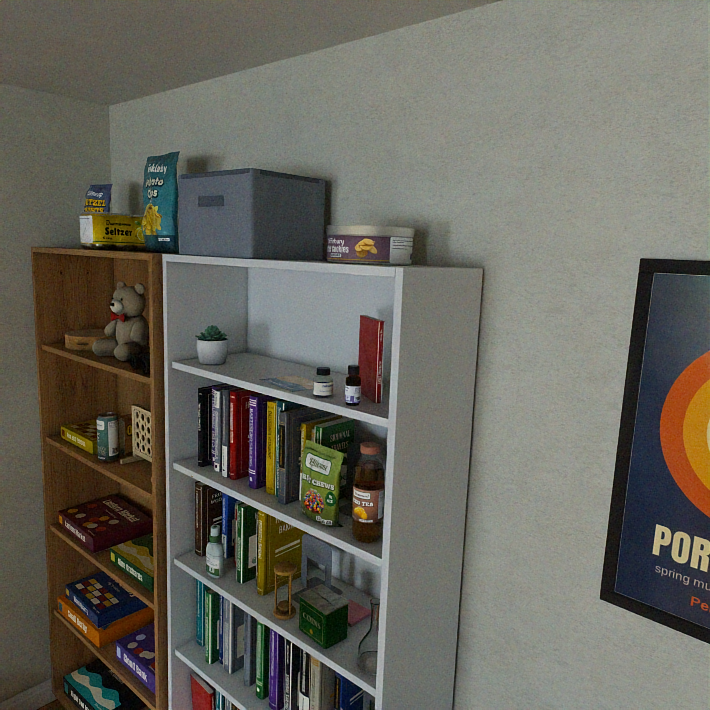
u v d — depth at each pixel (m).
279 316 1.714
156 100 2.071
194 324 1.675
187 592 1.784
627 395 1.107
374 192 1.480
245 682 1.640
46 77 1.923
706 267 1.003
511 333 1.273
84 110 2.223
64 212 2.218
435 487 1.257
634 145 1.078
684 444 1.059
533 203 1.213
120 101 2.203
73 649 2.420
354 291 1.515
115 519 2.211
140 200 2.205
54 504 2.280
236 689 1.626
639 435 1.107
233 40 1.507
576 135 1.144
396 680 1.245
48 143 2.146
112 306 1.926
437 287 1.161
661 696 1.143
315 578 1.649
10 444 2.189
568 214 1.168
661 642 1.133
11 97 2.042
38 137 2.120
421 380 1.164
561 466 1.228
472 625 1.413
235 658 1.685
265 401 1.500
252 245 1.376
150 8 1.327
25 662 2.342
